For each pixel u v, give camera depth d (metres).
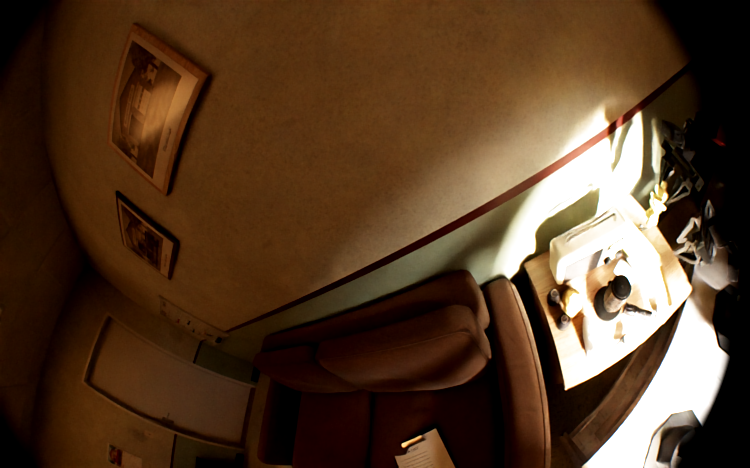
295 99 0.292
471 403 0.501
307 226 0.500
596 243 0.260
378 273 0.615
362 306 0.777
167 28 0.146
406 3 0.163
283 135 0.340
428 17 0.175
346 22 0.197
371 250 0.544
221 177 0.408
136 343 1.404
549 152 0.283
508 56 0.184
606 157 0.223
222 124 0.319
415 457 0.478
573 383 0.229
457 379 0.490
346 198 0.433
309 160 0.375
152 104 0.247
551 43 0.127
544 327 0.493
